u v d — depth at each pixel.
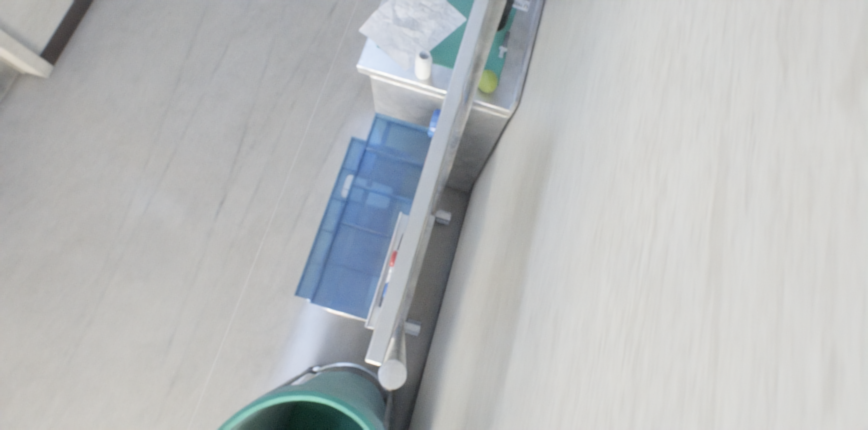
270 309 1.819
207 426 1.687
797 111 0.197
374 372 1.799
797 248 0.176
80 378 1.684
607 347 0.309
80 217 1.834
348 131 2.057
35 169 1.865
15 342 1.692
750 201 0.210
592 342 0.334
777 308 0.177
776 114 0.210
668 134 0.310
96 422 1.652
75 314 1.739
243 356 1.763
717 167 0.243
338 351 1.805
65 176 1.870
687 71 0.308
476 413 0.645
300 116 2.051
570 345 0.374
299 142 2.018
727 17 0.277
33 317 1.720
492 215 1.078
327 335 1.817
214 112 2.012
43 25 1.894
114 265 1.800
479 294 0.930
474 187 1.874
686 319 0.232
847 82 0.175
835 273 0.157
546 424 0.377
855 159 0.162
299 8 2.197
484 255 1.019
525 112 1.024
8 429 1.618
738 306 0.199
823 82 0.187
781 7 0.228
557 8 0.994
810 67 0.197
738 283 0.203
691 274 0.239
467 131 1.413
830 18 0.193
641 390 0.254
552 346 0.416
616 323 0.306
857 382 0.140
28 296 1.738
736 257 0.209
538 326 0.475
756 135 0.219
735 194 0.222
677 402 0.221
